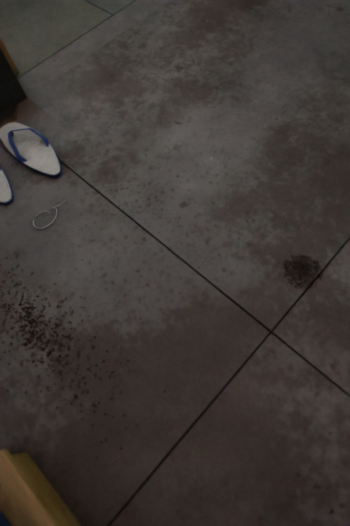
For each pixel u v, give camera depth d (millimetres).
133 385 627
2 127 916
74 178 842
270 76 949
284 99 908
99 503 554
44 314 697
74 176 845
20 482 490
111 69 1007
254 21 1057
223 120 891
